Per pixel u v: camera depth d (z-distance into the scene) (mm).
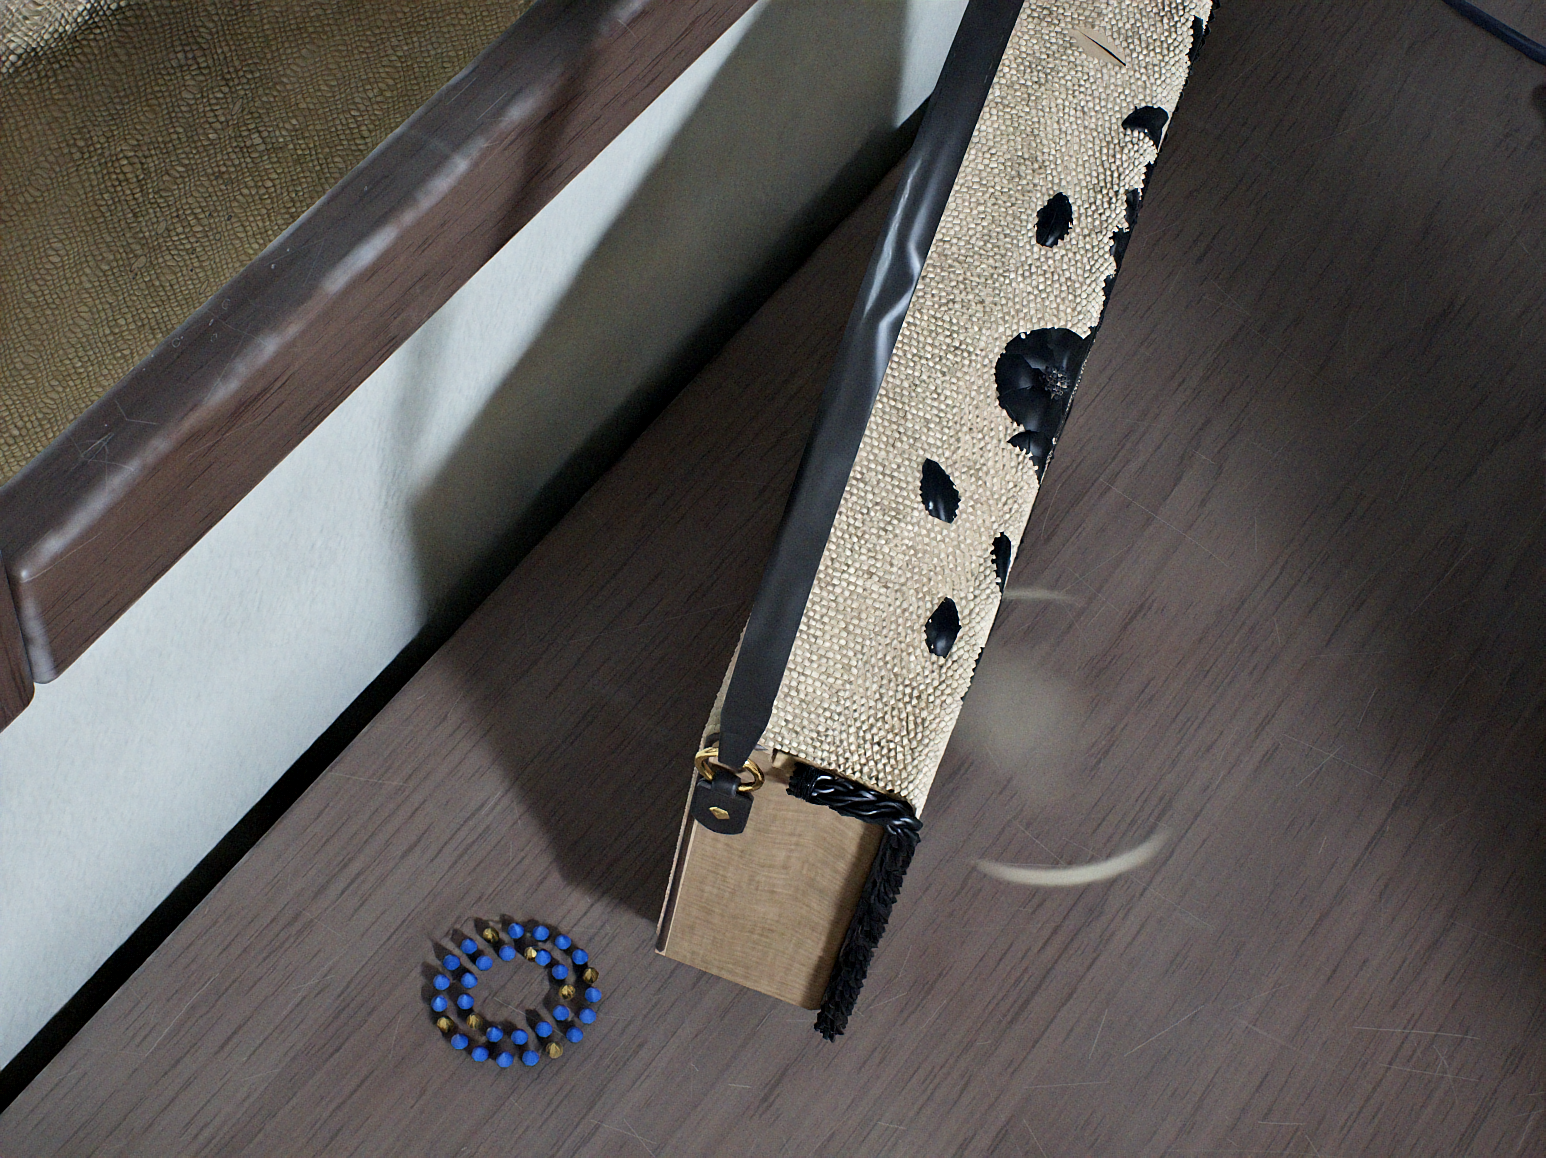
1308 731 930
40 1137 832
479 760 913
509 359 921
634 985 867
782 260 1069
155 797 859
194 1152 830
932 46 1095
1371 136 1092
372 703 952
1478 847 906
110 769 829
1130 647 947
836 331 1025
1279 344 1028
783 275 1076
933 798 910
